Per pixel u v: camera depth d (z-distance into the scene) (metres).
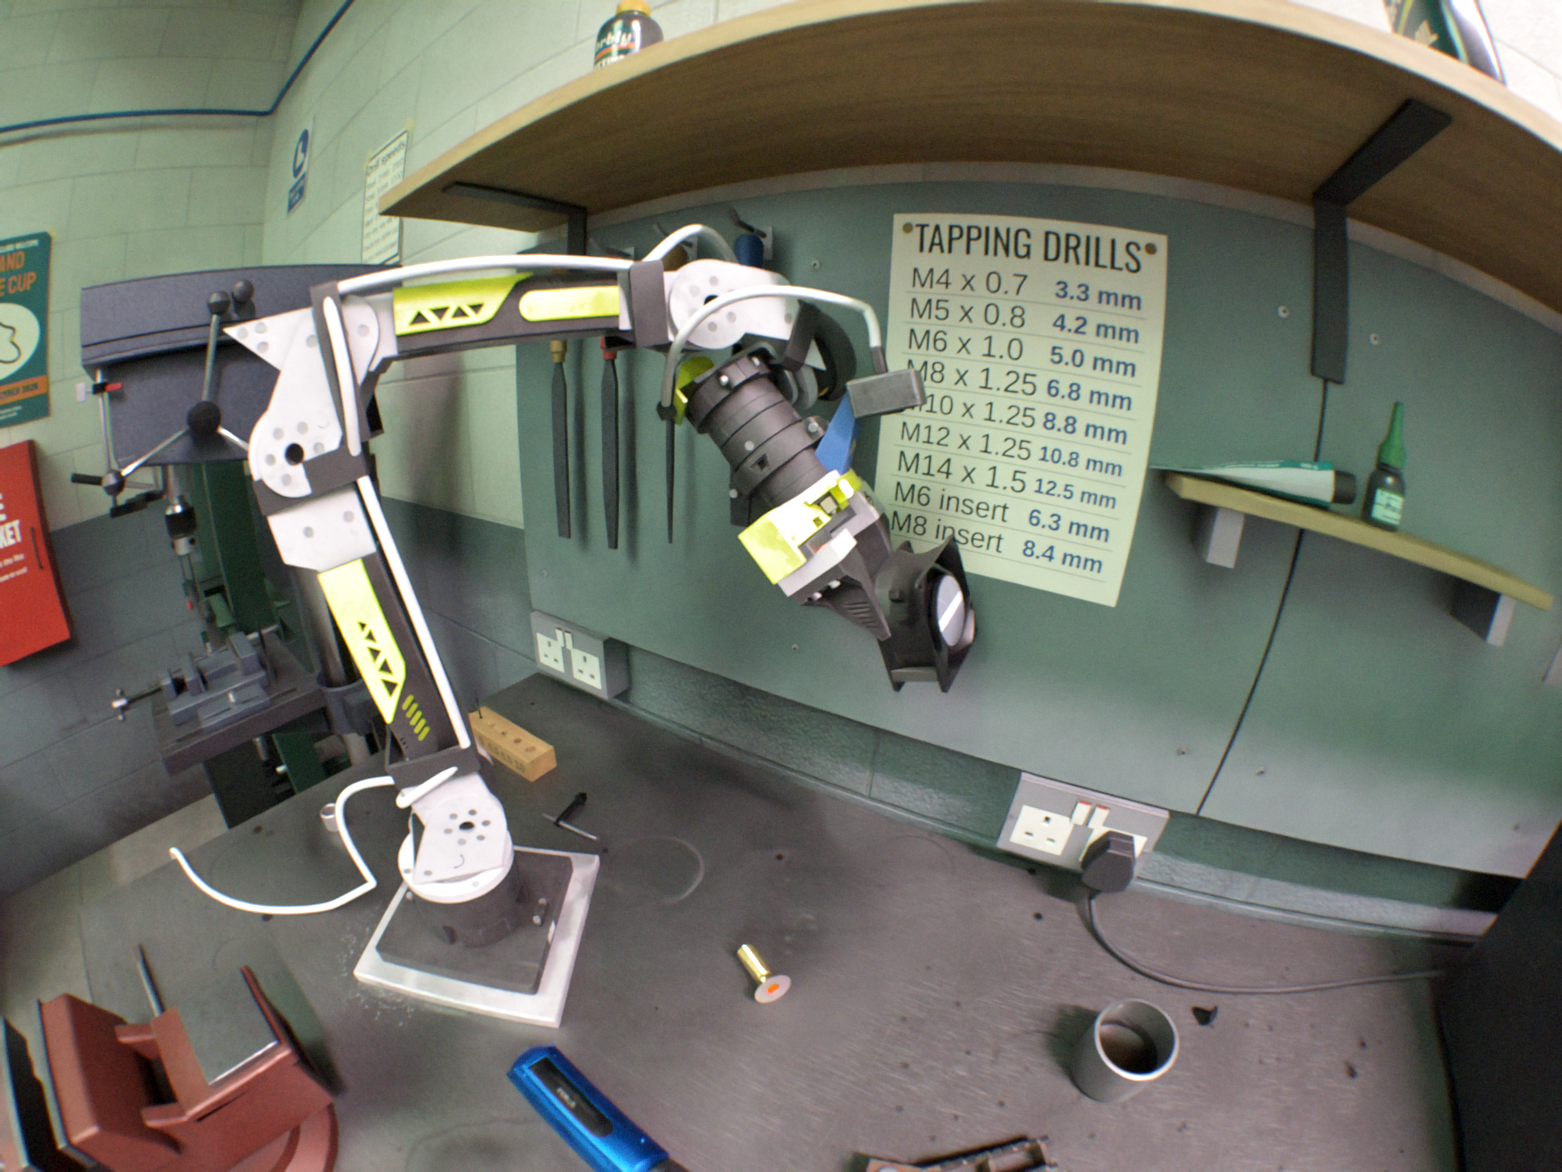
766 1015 0.356
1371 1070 0.156
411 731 0.305
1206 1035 0.269
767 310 0.327
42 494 0.826
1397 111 0.078
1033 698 0.436
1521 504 0.147
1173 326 0.299
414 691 0.300
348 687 0.748
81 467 0.939
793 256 0.434
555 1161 0.230
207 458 0.490
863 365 0.435
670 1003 0.363
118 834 1.105
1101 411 0.346
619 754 0.664
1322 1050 0.203
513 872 0.386
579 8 0.475
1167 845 0.424
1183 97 0.175
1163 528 0.345
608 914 0.442
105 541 1.061
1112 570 0.373
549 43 0.515
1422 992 0.185
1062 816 0.437
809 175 0.432
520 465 0.697
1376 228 0.190
